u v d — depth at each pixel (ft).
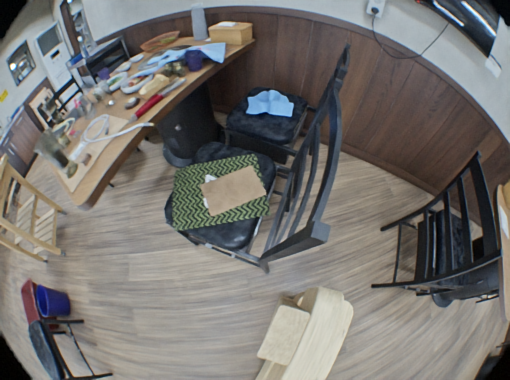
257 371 2.138
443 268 1.589
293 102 3.098
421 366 1.552
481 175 0.989
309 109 3.355
